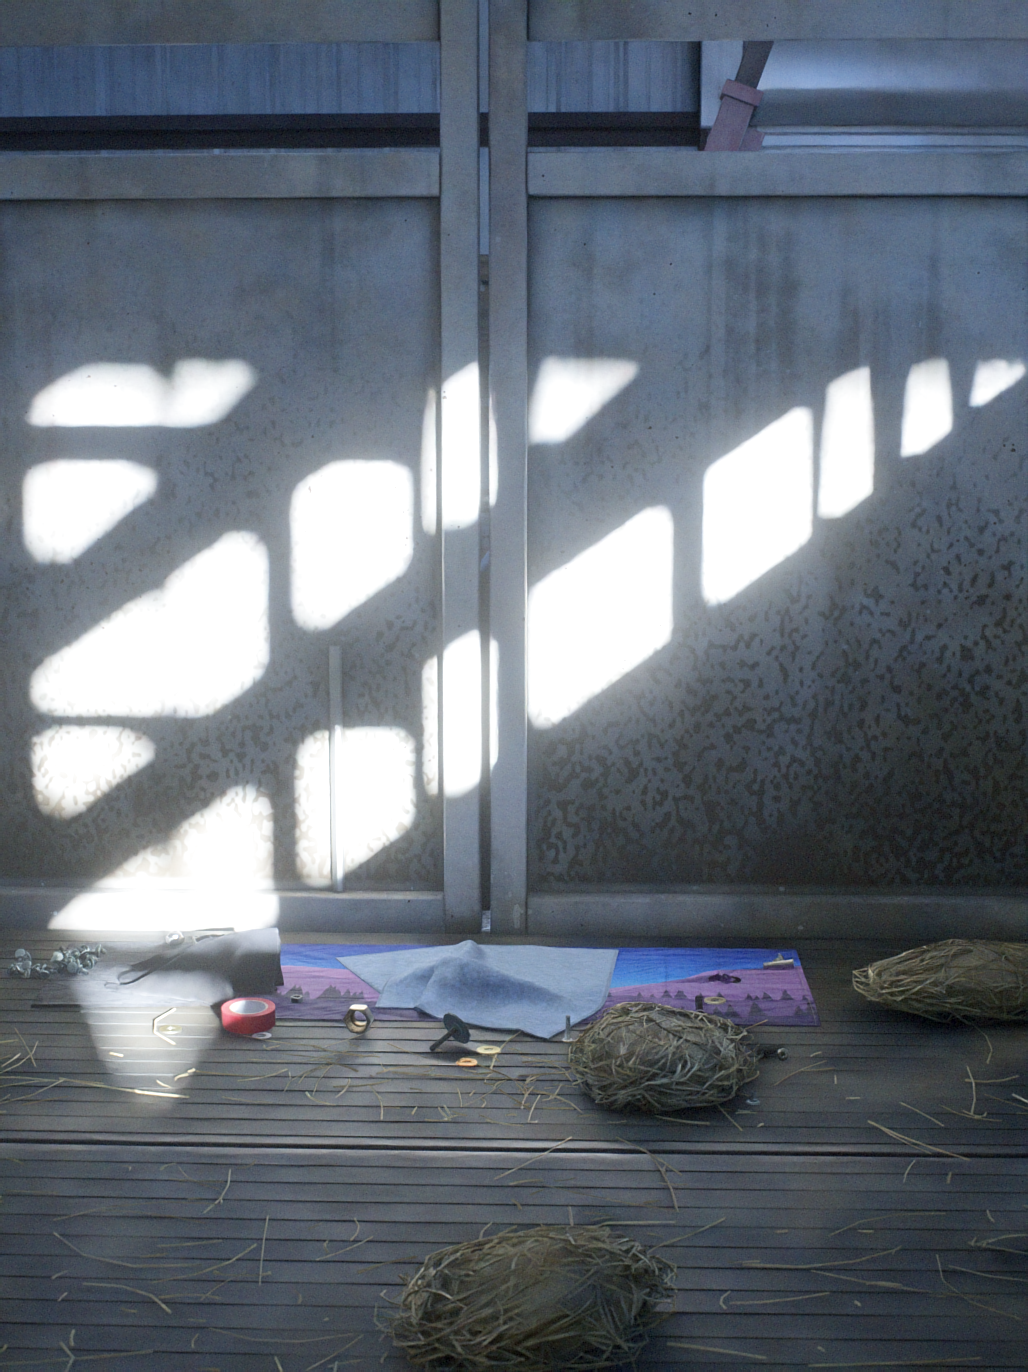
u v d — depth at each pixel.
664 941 2.582
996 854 2.619
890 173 2.468
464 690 2.585
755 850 2.631
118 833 2.662
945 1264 1.653
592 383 2.550
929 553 2.565
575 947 2.547
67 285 2.558
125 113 11.257
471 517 2.552
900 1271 1.644
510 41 2.463
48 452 2.591
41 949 2.542
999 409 2.535
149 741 2.642
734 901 2.613
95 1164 1.864
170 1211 1.758
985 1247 1.685
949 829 2.617
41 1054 2.160
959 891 2.629
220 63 11.227
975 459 2.545
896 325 2.524
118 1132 1.941
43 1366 1.484
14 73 11.248
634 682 2.605
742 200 2.509
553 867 2.645
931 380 2.533
